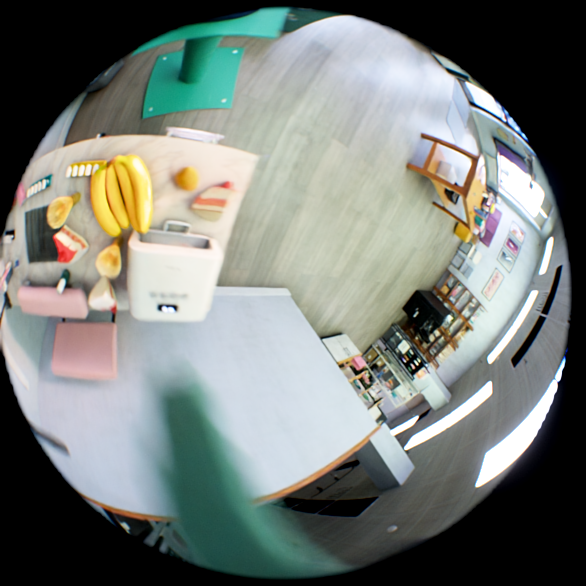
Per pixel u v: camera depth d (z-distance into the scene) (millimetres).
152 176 307
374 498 1495
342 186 1422
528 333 1274
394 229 2128
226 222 479
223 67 457
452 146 968
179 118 627
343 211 1612
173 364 915
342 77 685
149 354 881
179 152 302
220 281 1546
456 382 4140
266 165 1078
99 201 230
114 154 214
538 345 714
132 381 712
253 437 783
